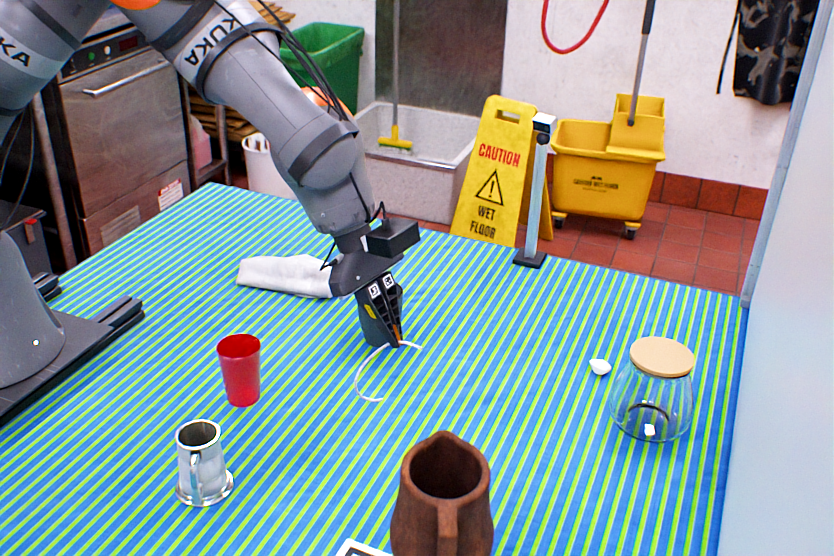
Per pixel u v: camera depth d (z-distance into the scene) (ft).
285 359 4.730
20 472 3.908
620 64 11.544
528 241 5.696
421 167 11.114
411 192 11.384
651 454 4.129
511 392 4.525
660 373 3.998
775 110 11.074
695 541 3.654
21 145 9.248
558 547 3.605
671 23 11.041
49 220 9.665
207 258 5.707
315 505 3.778
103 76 9.205
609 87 11.753
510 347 4.890
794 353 2.624
